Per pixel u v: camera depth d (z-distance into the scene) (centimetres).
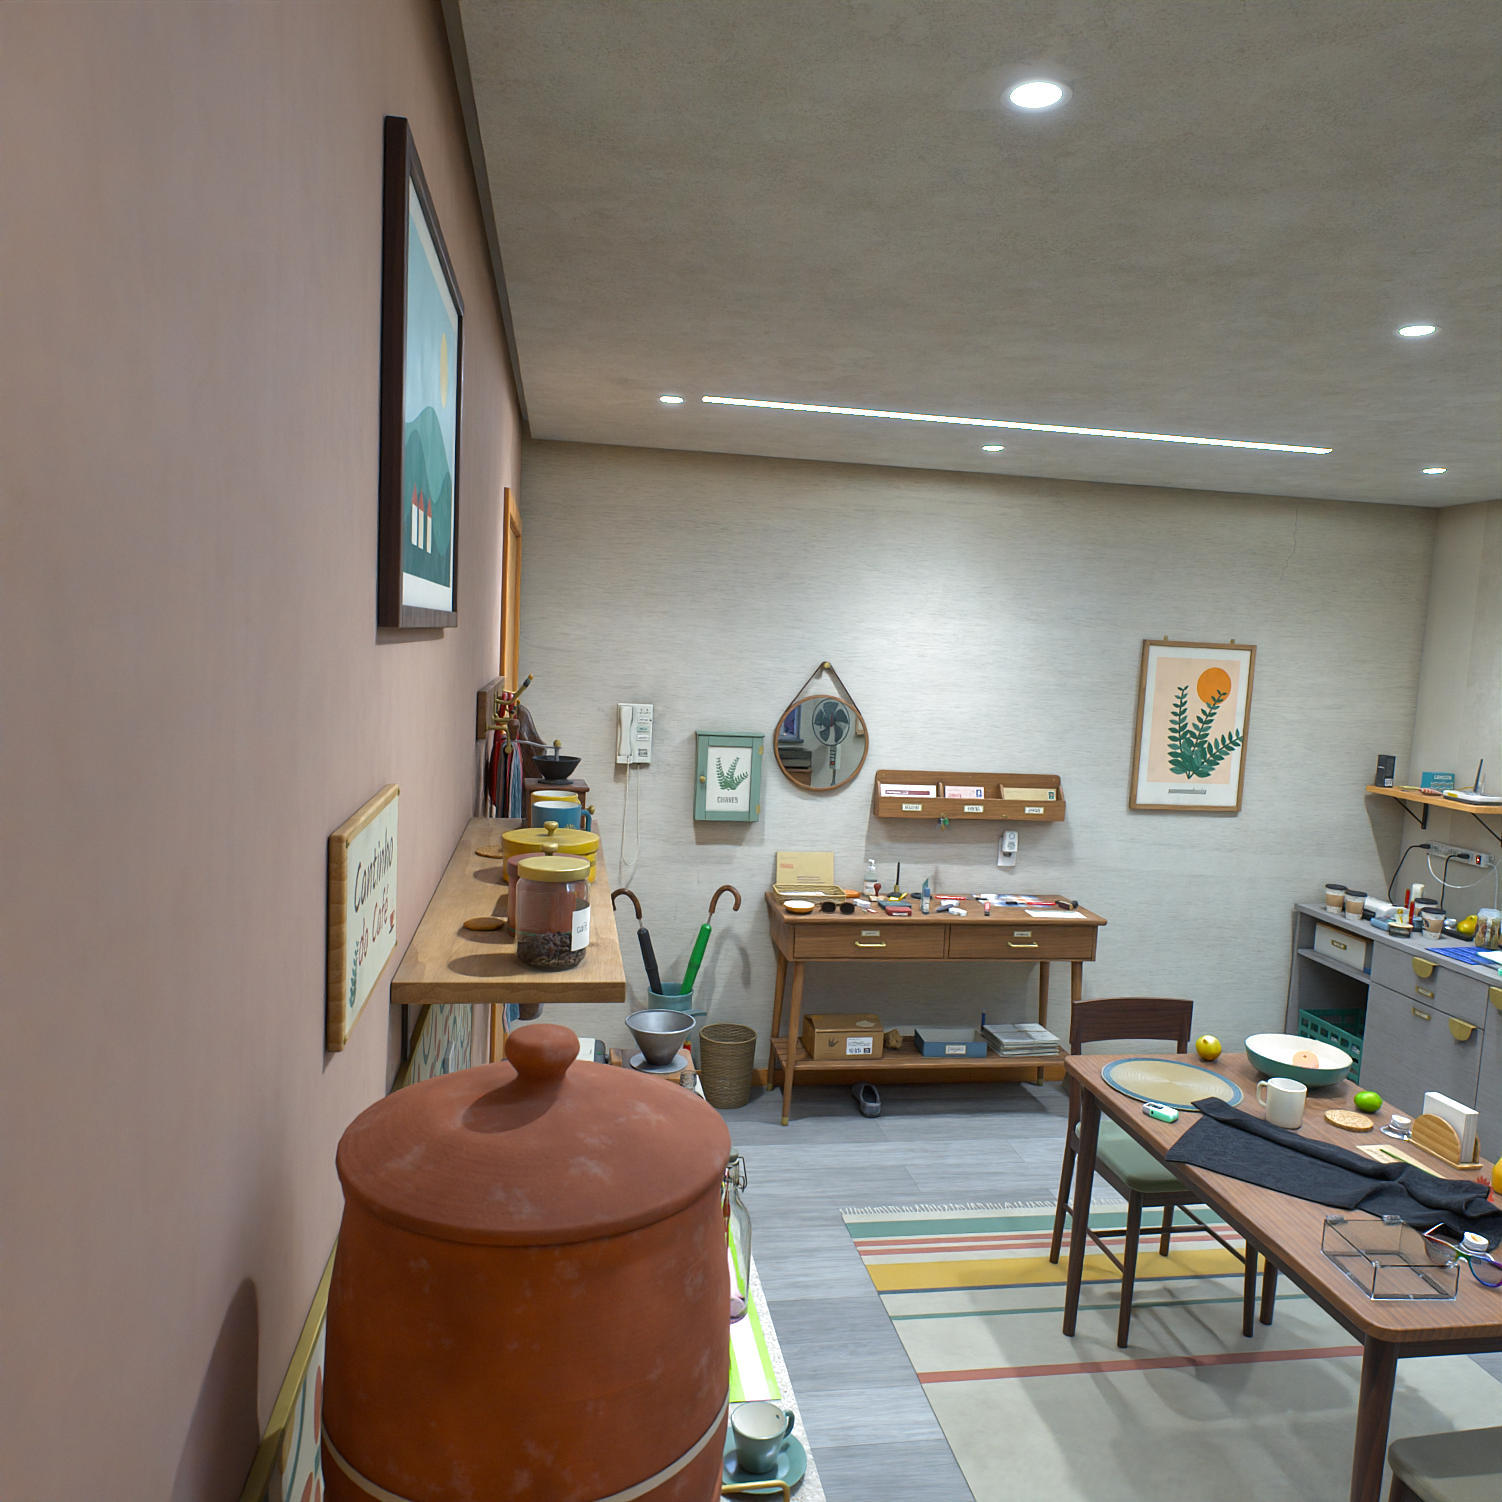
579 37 131.8
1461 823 465.0
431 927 143.5
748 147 159.2
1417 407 297.2
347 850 87.0
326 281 79.4
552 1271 60.1
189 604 52.5
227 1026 60.8
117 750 44.5
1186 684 471.3
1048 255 196.7
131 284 44.4
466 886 166.7
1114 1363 291.6
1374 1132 260.2
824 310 236.1
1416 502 466.7
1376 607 483.0
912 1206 368.6
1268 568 472.9
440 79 140.5
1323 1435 268.3
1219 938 488.4
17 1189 37.2
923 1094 460.8
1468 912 460.0
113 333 42.8
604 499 426.0
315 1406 83.0
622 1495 62.0
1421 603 486.2
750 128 153.2
